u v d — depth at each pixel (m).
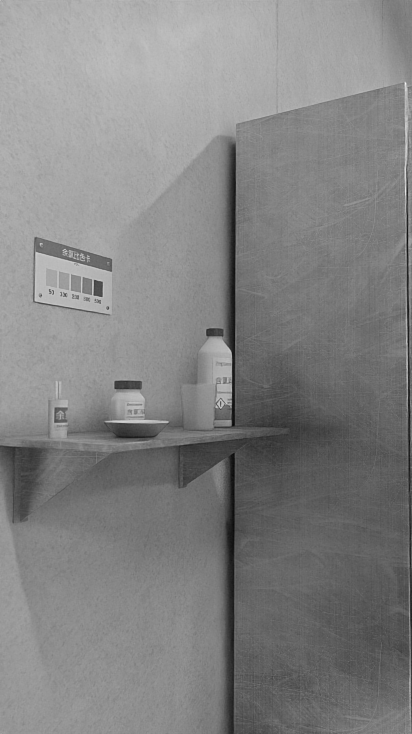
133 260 1.318
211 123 1.602
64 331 1.142
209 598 1.547
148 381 1.354
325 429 1.485
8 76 1.044
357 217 1.468
